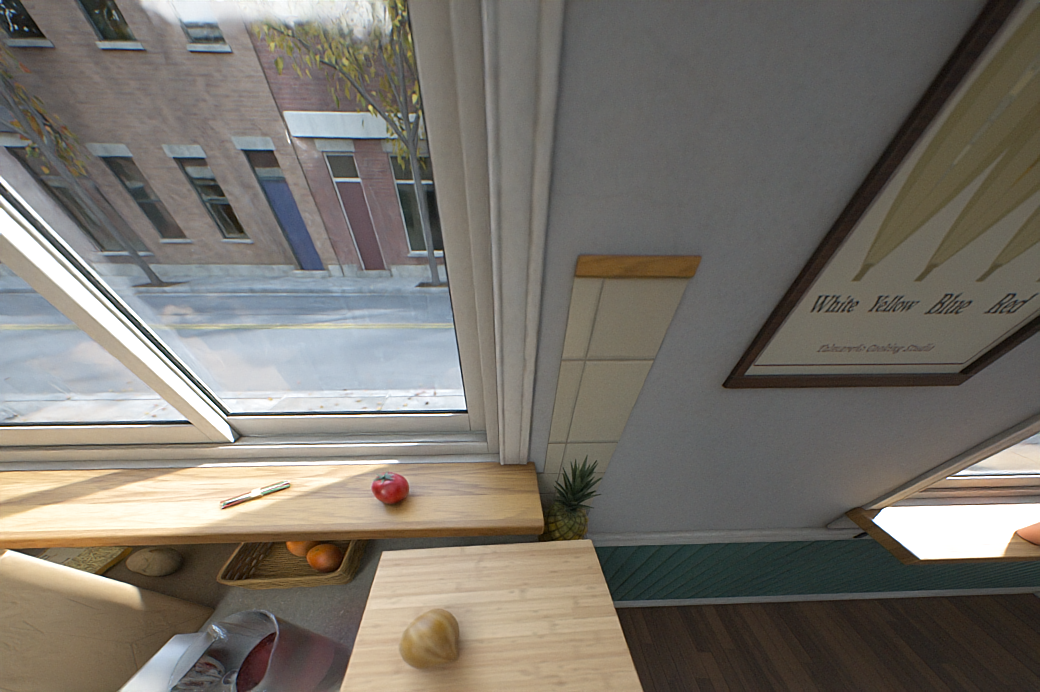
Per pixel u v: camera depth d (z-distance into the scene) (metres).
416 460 0.535
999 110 0.220
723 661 1.312
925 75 0.207
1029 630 1.420
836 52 0.198
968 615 1.473
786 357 0.383
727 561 1.000
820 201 0.260
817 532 0.812
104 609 0.406
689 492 0.646
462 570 0.402
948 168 0.245
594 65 0.199
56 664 0.366
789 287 0.316
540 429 0.474
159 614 0.470
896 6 0.185
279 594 0.582
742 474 0.597
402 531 0.423
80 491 0.469
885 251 0.291
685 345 0.366
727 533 0.801
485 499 0.462
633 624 1.430
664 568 1.036
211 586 0.594
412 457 0.541
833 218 0.270
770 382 0.402
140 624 0.447
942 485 0.727
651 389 0.418
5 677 0.329
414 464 0.526
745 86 0.208
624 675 0.310
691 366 0.390
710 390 0.423
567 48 0.193
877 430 0.505
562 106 0.212
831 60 0.201
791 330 0.353
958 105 0.218
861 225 0.274
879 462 0.581
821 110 0.218
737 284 0.312
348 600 0.574
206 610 0.541
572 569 0.404
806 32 0.192
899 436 0.520
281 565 0.624
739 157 0.236
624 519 0.739
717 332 0.353
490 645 0.331
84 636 0.389
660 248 0.284
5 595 0.327
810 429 0.497
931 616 1.468
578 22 0.186
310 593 0.584
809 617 1.460
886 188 0.253
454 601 0.369
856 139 0.231
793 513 0.746
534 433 0.481
